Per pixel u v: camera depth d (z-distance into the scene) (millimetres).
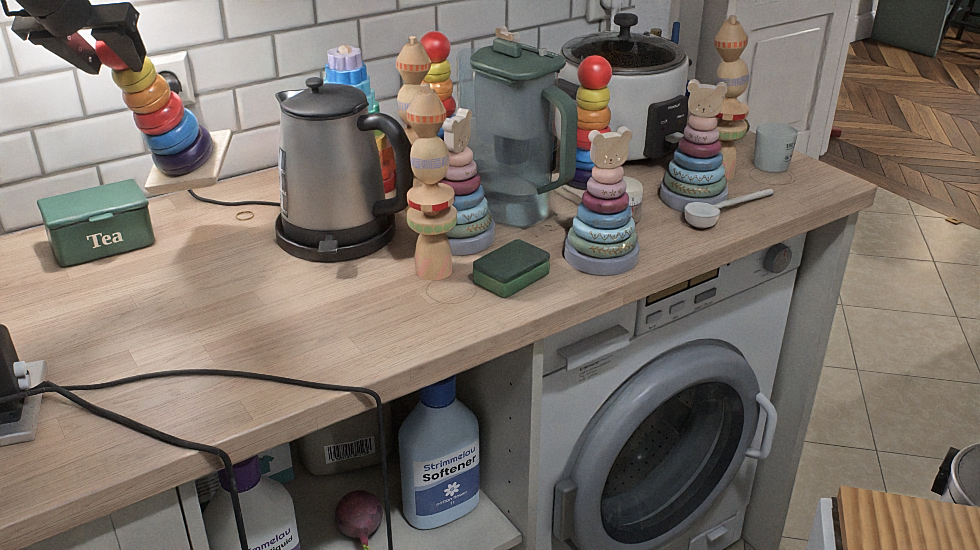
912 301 2857
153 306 1208
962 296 2880
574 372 1418
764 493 1930
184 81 1406
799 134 3590
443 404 1341
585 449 1498
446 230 1220
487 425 1429
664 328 1501
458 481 1417
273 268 1290
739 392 1646
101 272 1280
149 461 959
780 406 1814
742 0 3098
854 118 4132
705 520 1878
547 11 1755
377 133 1465
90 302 1216
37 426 1006
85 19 1027
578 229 1272
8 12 1043
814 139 3656
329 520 1460
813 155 3699
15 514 896
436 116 1154
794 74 3419
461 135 1274
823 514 1083
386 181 1480
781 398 1805
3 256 1317
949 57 4859
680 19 3973
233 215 1425
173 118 1182
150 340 1143
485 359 1164
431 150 1169
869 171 3659
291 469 1525
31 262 1303
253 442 1011
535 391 1281
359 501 1399
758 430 1837
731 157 1512
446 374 1136
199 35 1404
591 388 1461
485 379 1388
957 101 4314
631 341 1466
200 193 1489
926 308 2823
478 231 1316
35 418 1003
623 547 1651
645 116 1519
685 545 1884
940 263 3052
